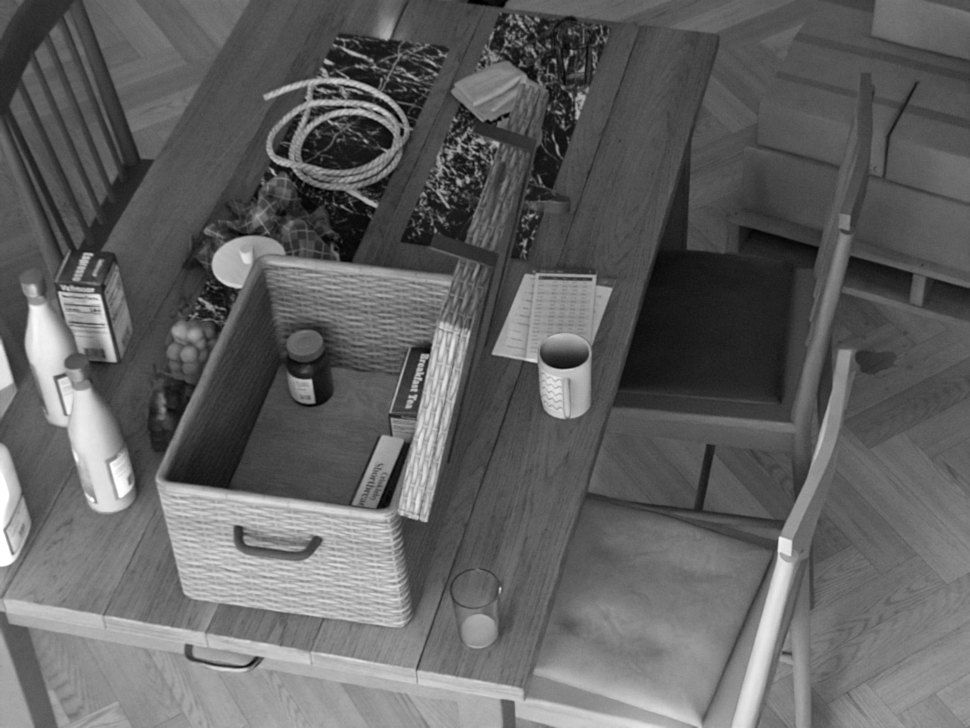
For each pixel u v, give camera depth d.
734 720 2.814
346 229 3.173
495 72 3.423
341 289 2.809
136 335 3.004
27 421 2.878
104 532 2.727
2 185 4.491
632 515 3.100
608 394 2.909
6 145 3.313
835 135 4.001
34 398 2.911
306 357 2.798
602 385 2.922
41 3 3.425
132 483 2.744
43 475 2.802
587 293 3.054
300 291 2.826
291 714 3.460
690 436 3.361
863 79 3.227
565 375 2.809
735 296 3.455
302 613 2.617
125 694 3.492
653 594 2.982
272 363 2.891
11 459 2.647
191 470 2.598
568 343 2.868
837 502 3.800
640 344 3.382
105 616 2.624
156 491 2.780
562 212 3.196
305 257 3.056
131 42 4.879
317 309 2.844
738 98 4.703
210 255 3.055
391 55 3.506
